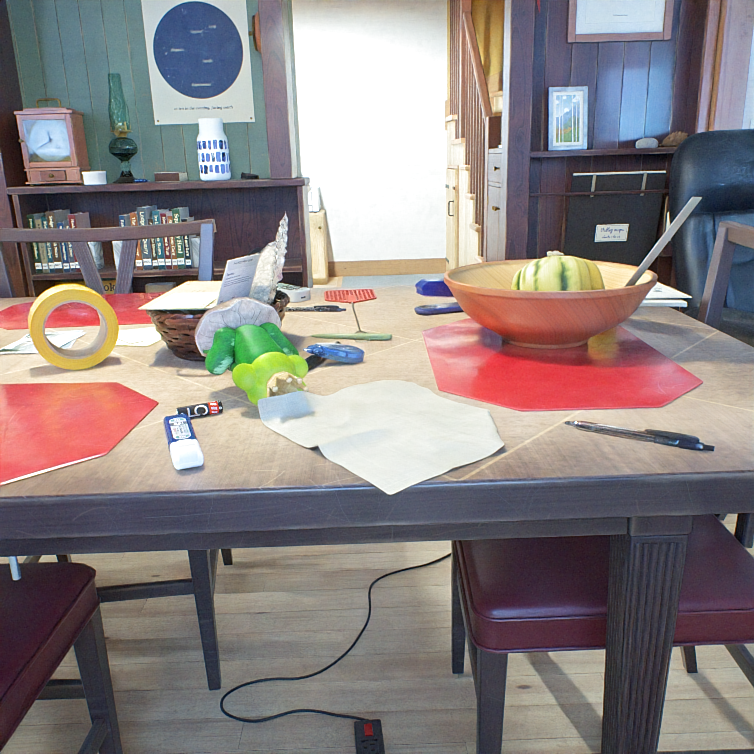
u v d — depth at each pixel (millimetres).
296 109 3130
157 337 1146
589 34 2751
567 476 617
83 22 2910
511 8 2627
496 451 673
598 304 917
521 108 2728
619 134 2878
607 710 857
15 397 867
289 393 786
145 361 1019
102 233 1626
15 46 2931
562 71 2804
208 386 896
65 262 2940
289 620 1661
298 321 1243
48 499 611
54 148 2867
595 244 2948
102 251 3043
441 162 6261
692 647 1434
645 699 816
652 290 1356
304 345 1080
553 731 1319
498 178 3239
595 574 988
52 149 2868
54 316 1334
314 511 619
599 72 2808
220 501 614
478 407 781
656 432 676
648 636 790
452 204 5747
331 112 6121
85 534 621
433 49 5993
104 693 1110
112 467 663
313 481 622
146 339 1134
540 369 916
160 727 1357
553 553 1042
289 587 1790
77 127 2867
